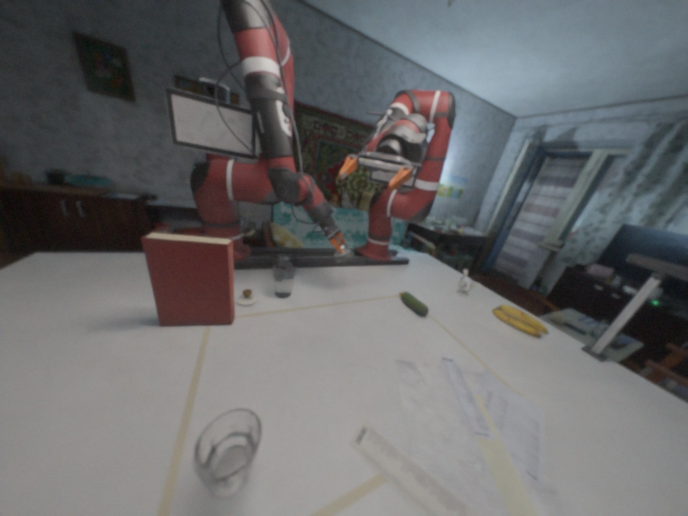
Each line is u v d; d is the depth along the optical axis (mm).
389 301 879
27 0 1443
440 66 2578
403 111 730
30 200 1567
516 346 759
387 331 704
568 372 685
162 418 380
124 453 332
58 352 453
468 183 3813
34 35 1504
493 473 393
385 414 456
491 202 4014
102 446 335
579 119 2956
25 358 432
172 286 520
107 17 1590
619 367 758
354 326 697
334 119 2478
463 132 3310
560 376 661
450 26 1928
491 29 1872
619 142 2676
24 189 1540
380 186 3093
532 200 3754
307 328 649
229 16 476
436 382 553
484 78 2651
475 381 579
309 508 313
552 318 1678
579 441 482
